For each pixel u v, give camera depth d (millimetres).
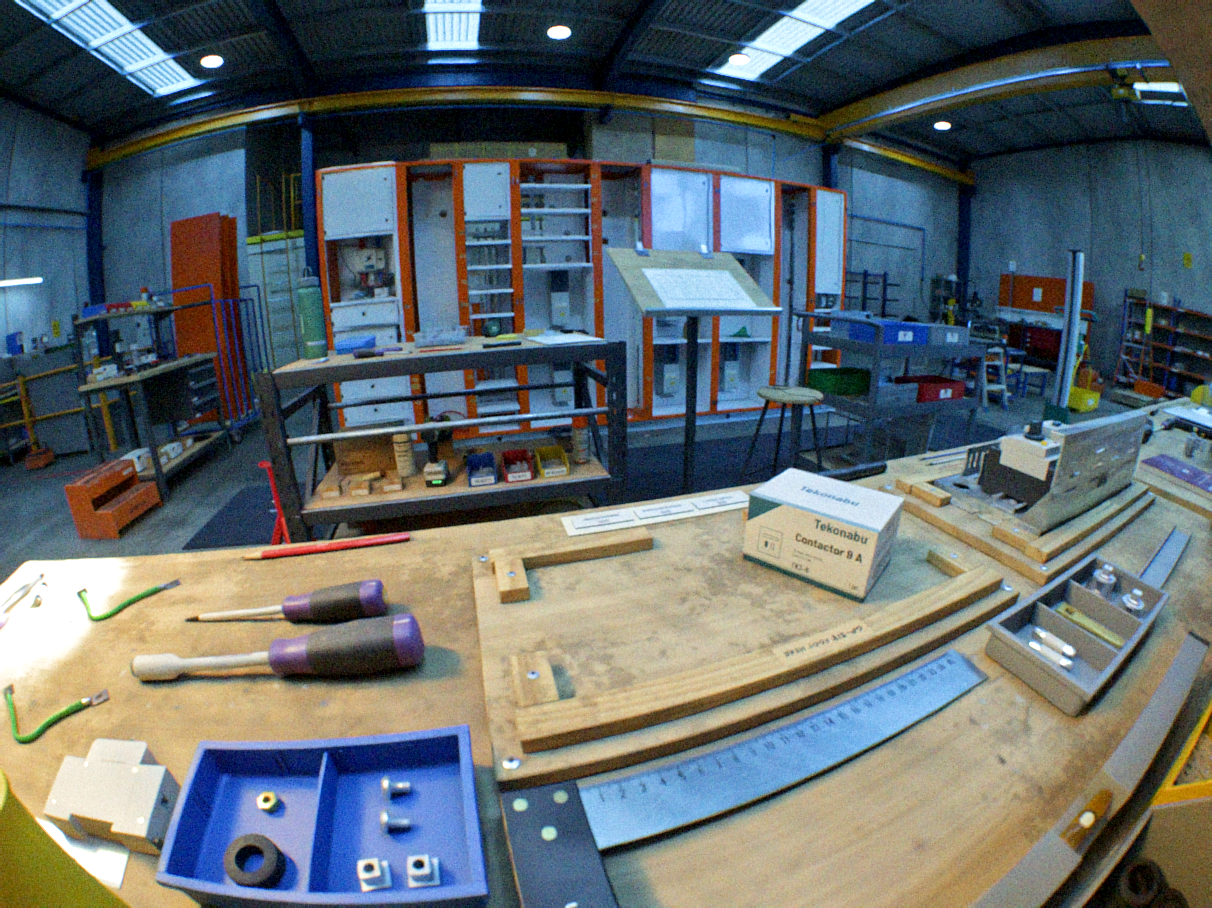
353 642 264
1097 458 368
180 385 2968
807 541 340
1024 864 93
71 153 4129
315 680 264
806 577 347
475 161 3028
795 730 225
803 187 3791
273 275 6798
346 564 403
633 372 4241
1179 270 5156
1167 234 5213
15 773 104
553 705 232
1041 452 386
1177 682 132
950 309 7818
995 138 8028
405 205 2988
